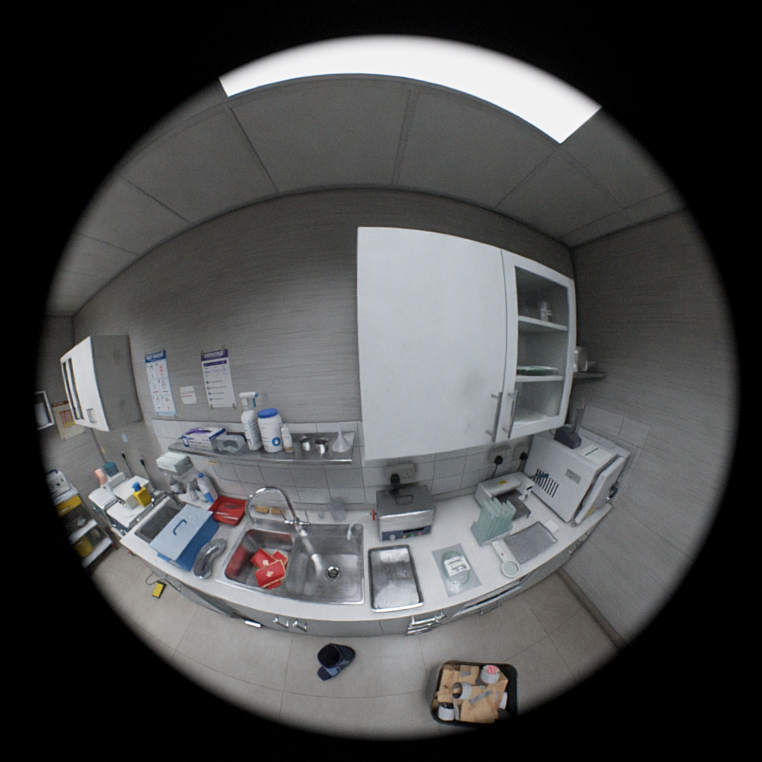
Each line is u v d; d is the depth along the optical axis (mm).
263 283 632
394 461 881
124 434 604
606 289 580
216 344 653
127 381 511
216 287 590
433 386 488
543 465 830
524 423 572
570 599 447
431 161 406
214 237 515
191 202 315
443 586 466
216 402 710
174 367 627
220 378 690
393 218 634
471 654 362
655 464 319
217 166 227
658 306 287
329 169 434
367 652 443
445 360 476
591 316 741
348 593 540
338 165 420
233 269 586
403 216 635
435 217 648
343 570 666
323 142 293
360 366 453
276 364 721
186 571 295
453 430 527
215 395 702
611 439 634
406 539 728
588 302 739
